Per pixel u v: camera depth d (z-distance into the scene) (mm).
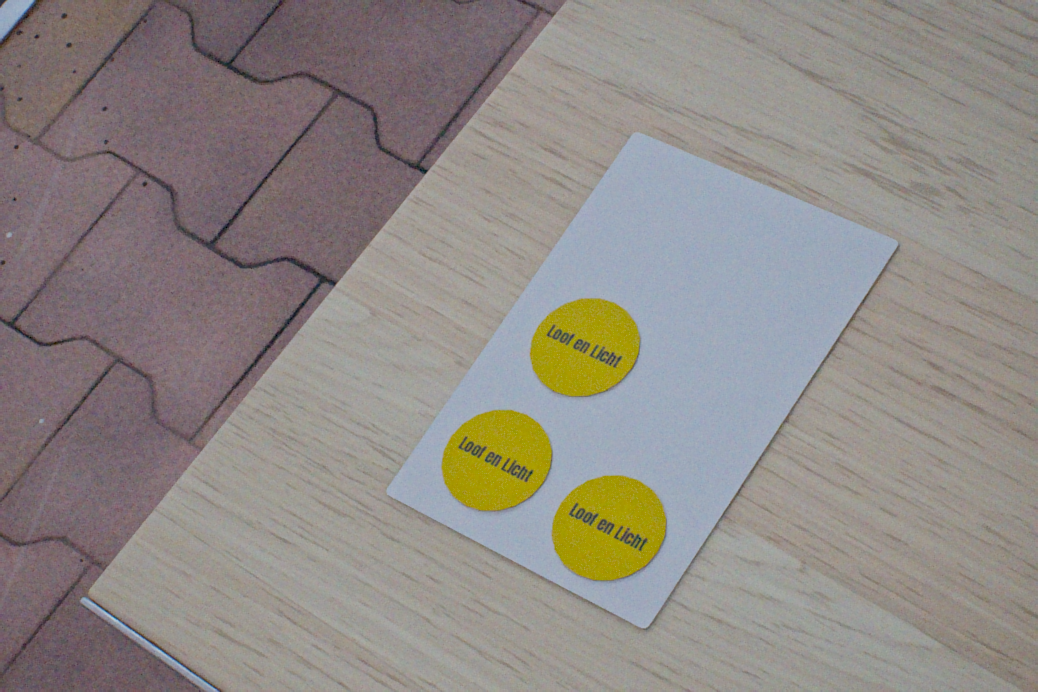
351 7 2039
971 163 804
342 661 789
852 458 771
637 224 827
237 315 1941
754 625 757
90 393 1947
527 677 769
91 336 1970
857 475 768
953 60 822
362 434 822
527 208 842
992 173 800
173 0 2093
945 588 745
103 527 1891
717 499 777
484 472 802
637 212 829
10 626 1876
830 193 813
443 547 796
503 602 782
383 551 801
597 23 867
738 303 804
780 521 769
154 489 1894
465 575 790
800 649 749
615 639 767
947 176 804
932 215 800
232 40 2058
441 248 845
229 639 803
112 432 1926
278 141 2002
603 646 767
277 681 792
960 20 828
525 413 808
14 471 1935
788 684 746
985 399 768
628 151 840
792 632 752
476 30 1996
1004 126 806
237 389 1912
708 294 808
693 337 803
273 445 829
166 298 1966
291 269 1946
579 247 829
